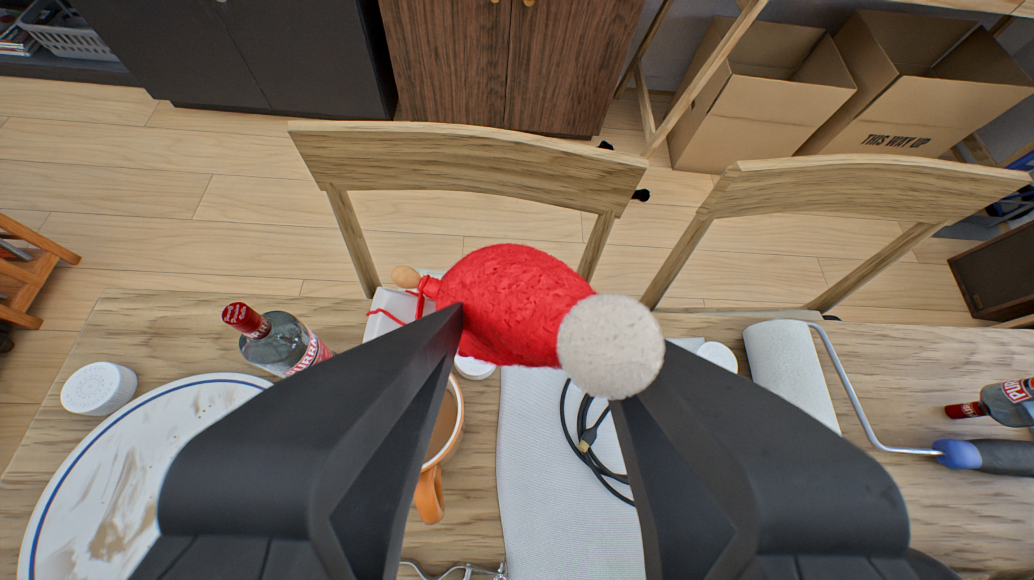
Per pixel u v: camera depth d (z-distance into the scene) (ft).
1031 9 3.036
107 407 1.078
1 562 0.942
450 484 1.107
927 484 1.232
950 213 1.925
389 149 1.556
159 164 4.405
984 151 4.910
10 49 4.508
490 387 1.238
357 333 1.275
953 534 1.174
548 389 1.250
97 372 1.094
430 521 0.866
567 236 4.495
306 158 1.559
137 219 4.074
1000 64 4.229
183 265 3.897
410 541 1.038
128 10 3.632
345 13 3.638
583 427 1.195
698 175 5.127
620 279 4.305
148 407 1.070
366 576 0.251
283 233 4.164
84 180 4.222
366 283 2.296
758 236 4.763
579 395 1.251
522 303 0.320
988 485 1.249
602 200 1.731
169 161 4.436
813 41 4.541
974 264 4.580
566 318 0.281
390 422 0.236
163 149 4.502
